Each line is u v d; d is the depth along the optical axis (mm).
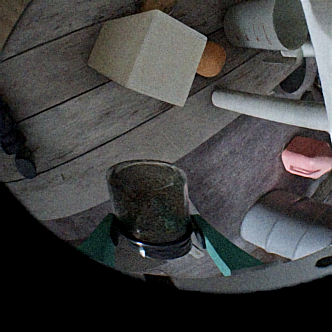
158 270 924
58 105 318
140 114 410
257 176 1651
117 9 405
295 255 1051
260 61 618
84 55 360
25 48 294
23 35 294
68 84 335
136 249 75
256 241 1350
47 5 326
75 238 675
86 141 337
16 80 275
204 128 492
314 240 1059
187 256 1133
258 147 1683
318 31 263
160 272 922
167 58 233
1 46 258
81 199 297
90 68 364
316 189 2218
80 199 295
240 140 1579
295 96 2012
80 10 362
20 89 277
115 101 384
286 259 1864
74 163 312
